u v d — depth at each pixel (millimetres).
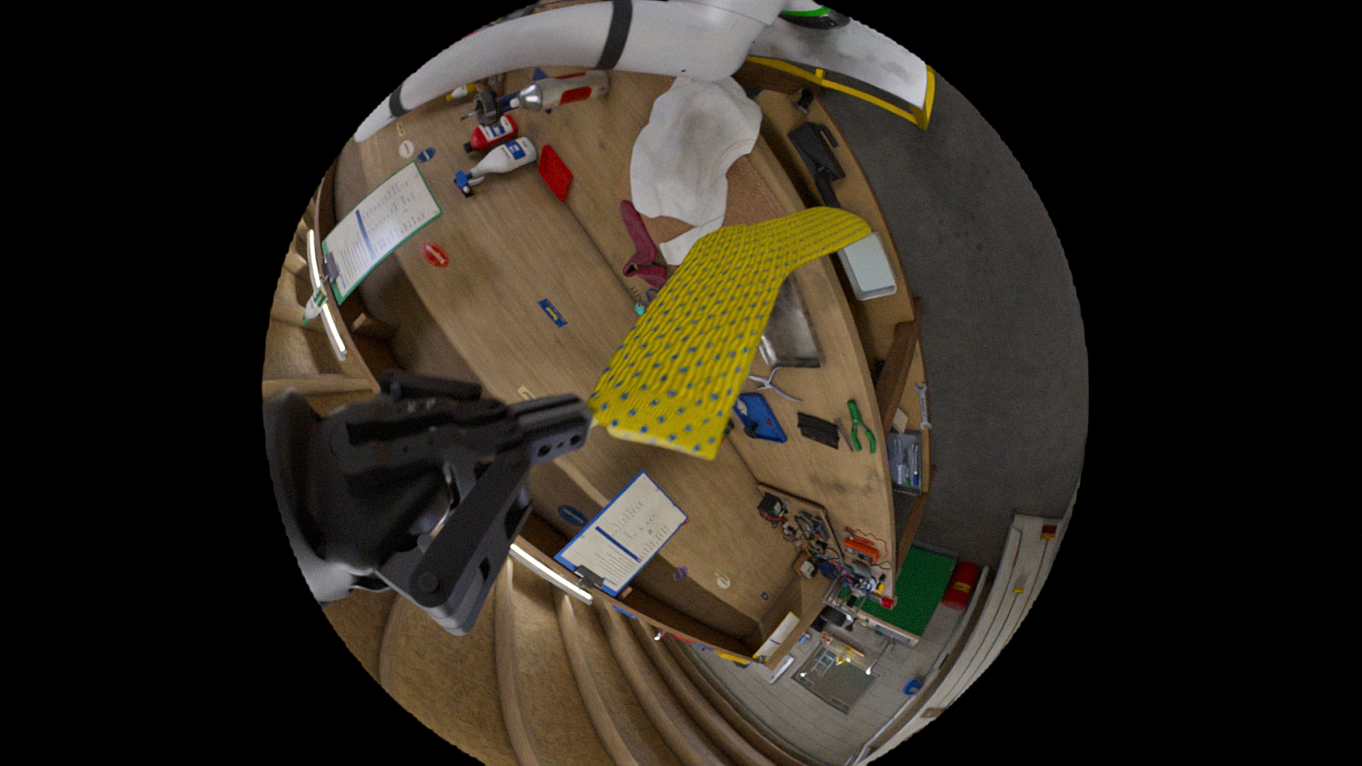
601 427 846
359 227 282
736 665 1086
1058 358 371
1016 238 369
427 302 563
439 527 1215
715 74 202
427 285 557
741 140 297
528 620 1380
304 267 589
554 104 302
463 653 707
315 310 276
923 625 1195
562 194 705
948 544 1530
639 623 2518
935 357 986
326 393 870
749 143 299
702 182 375
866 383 467
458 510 59
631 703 1215
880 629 1656
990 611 544
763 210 371
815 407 611
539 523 707
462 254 599
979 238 525
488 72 114
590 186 602
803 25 125
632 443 901
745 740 1231
